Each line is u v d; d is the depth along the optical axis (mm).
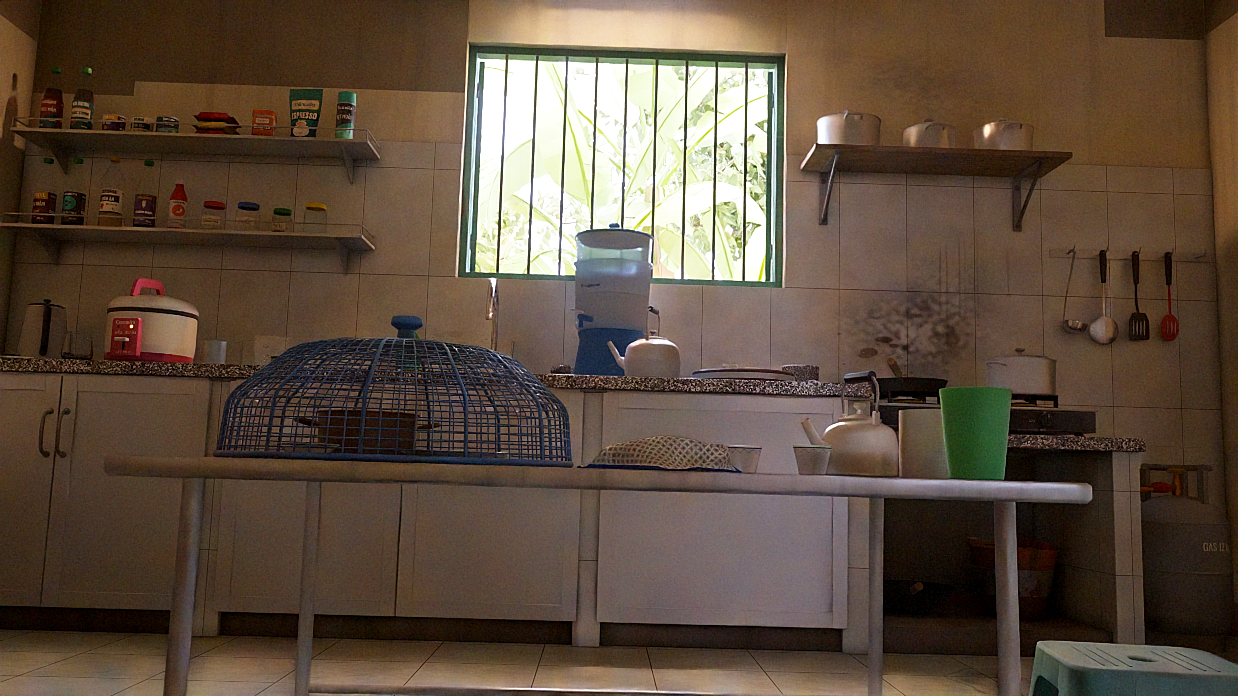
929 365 3753
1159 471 3721
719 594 3055
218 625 3036
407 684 2451
